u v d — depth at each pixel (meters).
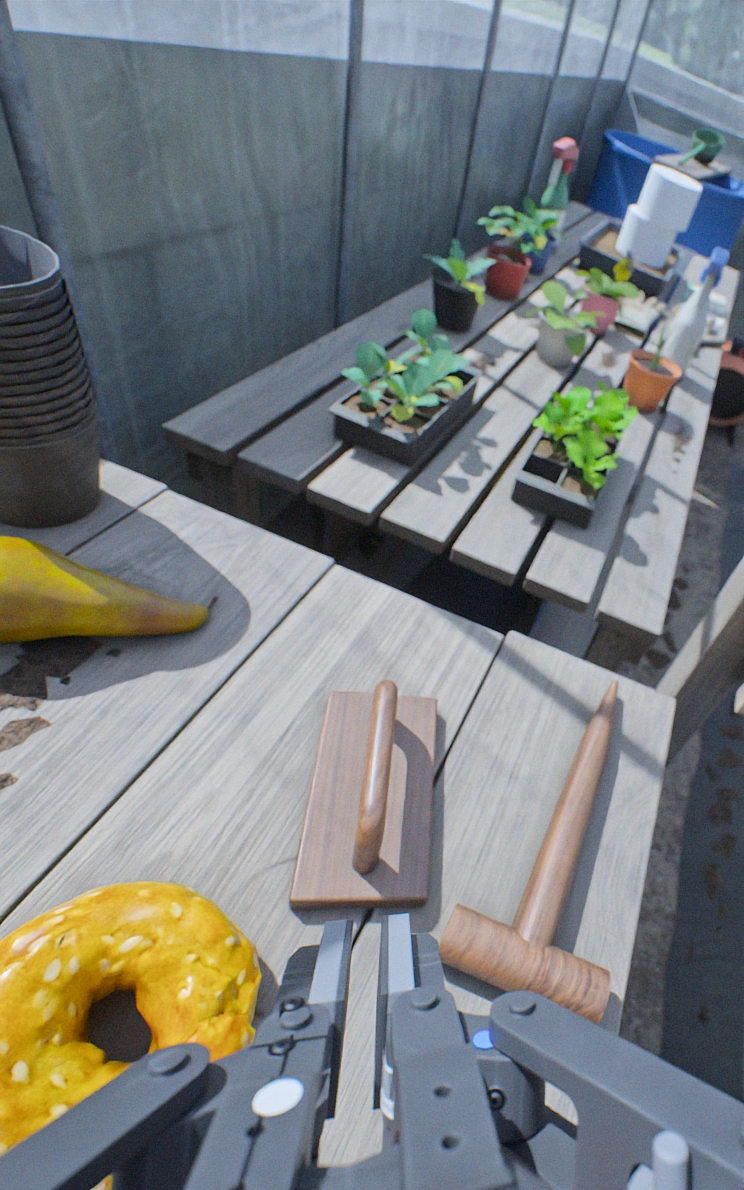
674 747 0.619
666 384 0.998
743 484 2.508
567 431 0.744
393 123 1.141
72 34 0.591
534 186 2.081
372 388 0.715
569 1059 0.106
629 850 0.401
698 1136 0.091
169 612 0.390
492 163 1.659
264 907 0.317
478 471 0.777
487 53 1.182
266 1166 0.078
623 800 0.425
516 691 0.461
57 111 0.603
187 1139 0.097
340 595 0.472
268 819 0.346
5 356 0.344
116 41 0.630
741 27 2.430
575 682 0.485
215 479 0.731
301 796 0.360
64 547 0.427
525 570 1.228
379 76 1.048
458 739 0.419
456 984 0.319
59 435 0.390
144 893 0.272
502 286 1.173
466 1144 0.082
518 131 1.744
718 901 1.237
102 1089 0.096
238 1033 0.255
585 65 2.083
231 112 0.791
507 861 0.372
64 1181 0.081
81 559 0.425
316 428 0.737
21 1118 0.218
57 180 0.627
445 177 1.428
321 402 0.777
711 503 2.325
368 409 0.724
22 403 0.365
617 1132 0.097
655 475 0.906
